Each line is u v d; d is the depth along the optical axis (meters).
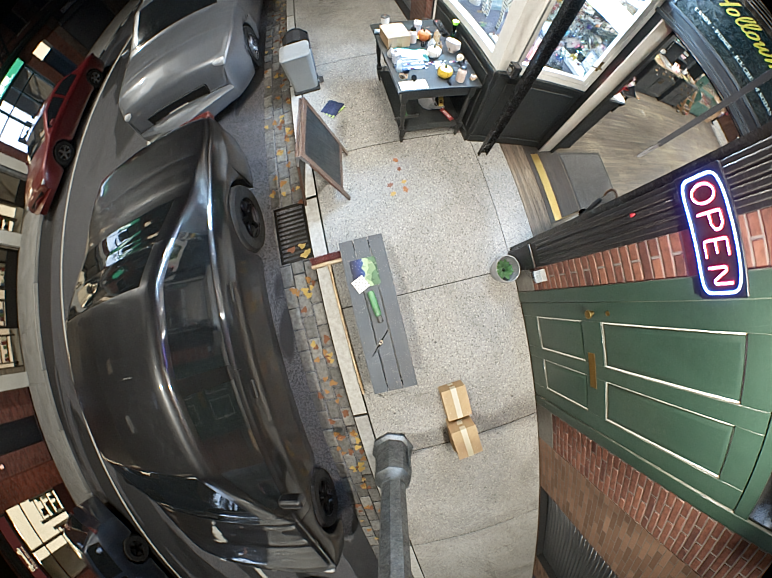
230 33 1.624
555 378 1.891
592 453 1.351
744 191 0.259
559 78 1.343
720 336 0.455
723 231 0.387
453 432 1.973
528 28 0.960
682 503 0.435
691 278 0.592
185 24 1.443
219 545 1.382
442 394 2.139
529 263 1.992
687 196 0.517
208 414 1.184
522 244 2.098
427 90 1.633
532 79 1.280
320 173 1.793
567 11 0.645
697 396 0.548
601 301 1.227
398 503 1.383
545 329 1.970
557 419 1.884
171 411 1.001
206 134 1.536
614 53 0.888
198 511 1.232
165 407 0.989
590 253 1.262
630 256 0.953
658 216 0.713
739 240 0.321
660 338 0.808
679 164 2.440
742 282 0.328
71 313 1.031
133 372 0.970
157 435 0.976
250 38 2.175
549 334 1.916
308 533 1.451
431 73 1.626
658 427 0.770
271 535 1.377
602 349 1.273
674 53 1.297
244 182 2.132
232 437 1.271
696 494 0.368
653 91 2.307
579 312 1.475
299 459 1.812
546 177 2.398
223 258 1.584
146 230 1.252
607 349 1.228
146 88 1.592
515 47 1.150
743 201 0.275
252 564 1.442
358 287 1.965
